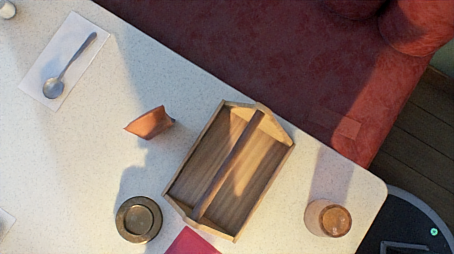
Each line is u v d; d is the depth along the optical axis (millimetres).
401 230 1415
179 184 942
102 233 935
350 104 1273
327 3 1281
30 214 940
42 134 964
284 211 943
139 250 930
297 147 963
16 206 942
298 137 966
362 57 1292
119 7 1313
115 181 950
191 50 1295
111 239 933
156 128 847
